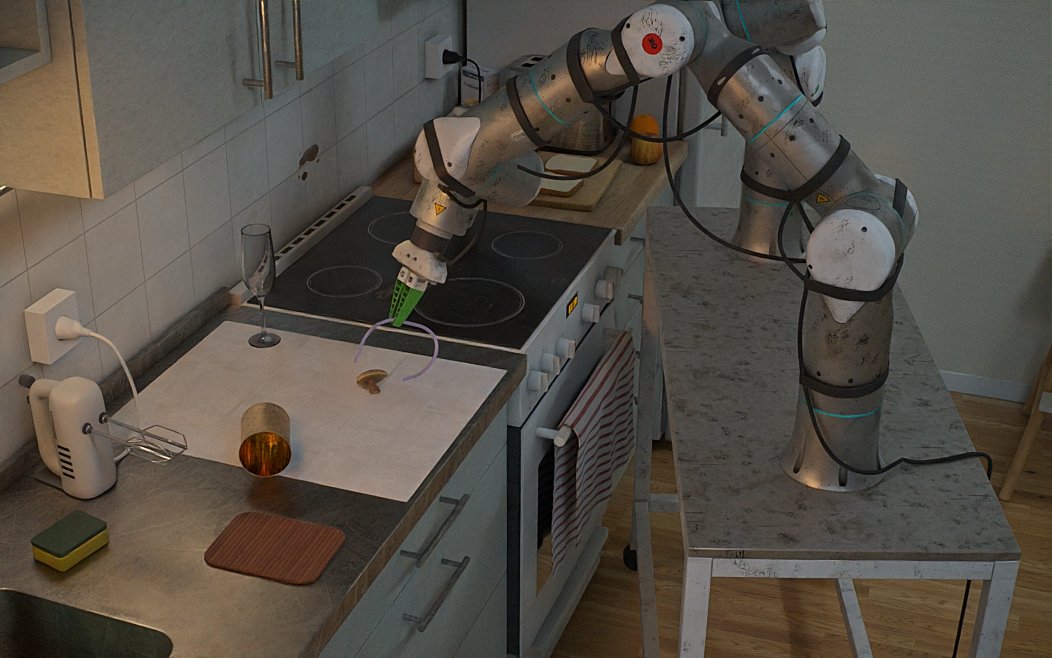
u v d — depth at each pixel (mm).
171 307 2576
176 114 1860
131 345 2470
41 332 2171
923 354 2514
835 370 2054
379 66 3259
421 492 2176
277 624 1890
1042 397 3635
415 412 2386
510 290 2800
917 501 2101
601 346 3103
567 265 2906
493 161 2177
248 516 2105
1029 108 3901
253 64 2029
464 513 2498
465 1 3713
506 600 2826
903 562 2000
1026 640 3263
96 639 1921
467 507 2508
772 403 2359
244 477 2207
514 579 2824
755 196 2818
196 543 2051
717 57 2049
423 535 2319
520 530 2754
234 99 1995
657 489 3836
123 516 2108
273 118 2827
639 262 3449
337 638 2044
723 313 2654
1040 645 3246
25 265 2154
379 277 2850
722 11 2275
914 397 2378
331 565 2008
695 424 2298
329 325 2671
